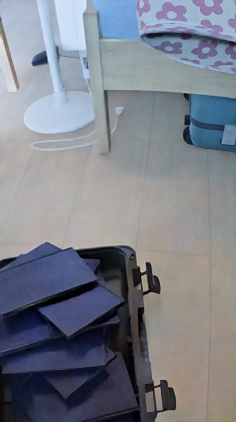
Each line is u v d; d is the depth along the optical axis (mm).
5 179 994
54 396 654
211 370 753
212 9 479
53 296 626
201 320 797
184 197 938
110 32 649
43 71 1275
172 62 702
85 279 645
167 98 1143
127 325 776
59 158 1019
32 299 611
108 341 762
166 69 723
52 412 638
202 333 785
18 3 1821
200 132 941
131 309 721
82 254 776
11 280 649
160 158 1004
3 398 727
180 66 710
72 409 642
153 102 1132
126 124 1079
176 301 816
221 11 480
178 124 1074
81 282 640
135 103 1132
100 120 897
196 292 824
